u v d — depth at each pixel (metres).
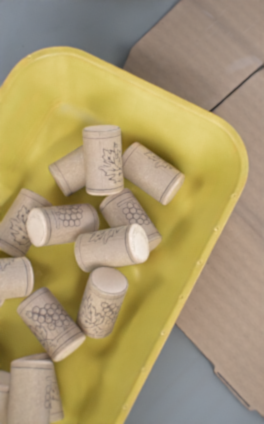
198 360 0.422
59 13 0.488
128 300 0.425
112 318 0.399
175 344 0.424
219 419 0.412
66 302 0.425
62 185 0.424
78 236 0.410
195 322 0.425
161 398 0.415
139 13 0.489
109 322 0.400
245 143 0.458
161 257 0.424
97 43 0.482
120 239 0.391
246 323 0.425
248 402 0.412
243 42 0.479
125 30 0.485
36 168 0.449
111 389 0.391
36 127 0.448
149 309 0.407
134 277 0.428
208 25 0.483
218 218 0.400
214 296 0.429
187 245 0.413
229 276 0.433
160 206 0.441
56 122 0.456
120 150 0.411
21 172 0.445
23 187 0.443
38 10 0.489
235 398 0.415
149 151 0.432
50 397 0.377
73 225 0.410
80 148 0.431
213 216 0.406
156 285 0.415
